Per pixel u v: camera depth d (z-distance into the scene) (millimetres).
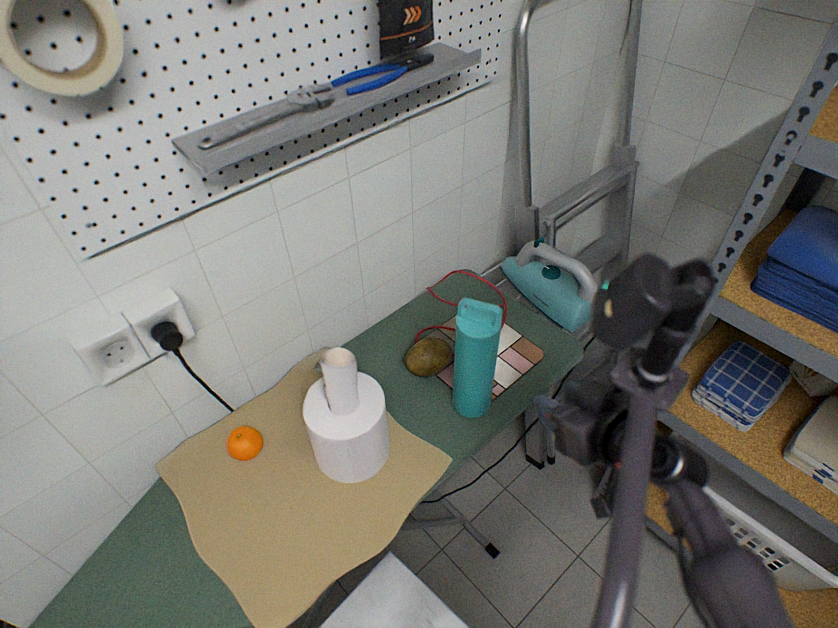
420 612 790
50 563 969
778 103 1147
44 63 552
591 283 1074
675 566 1615
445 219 1225
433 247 1253
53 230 668
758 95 1168
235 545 823
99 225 679
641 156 1451
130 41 594
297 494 879
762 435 1247
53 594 1017
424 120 1007
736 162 1273
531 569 1618
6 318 686
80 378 806
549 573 1609
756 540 1523
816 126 803
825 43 722
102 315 775
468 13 906
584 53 1245
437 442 940
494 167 1246
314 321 1105
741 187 1293
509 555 1648
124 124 635
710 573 429
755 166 1245
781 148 826
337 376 744
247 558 809
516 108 1181
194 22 627
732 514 1340
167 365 906
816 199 1184
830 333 963
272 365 1090
